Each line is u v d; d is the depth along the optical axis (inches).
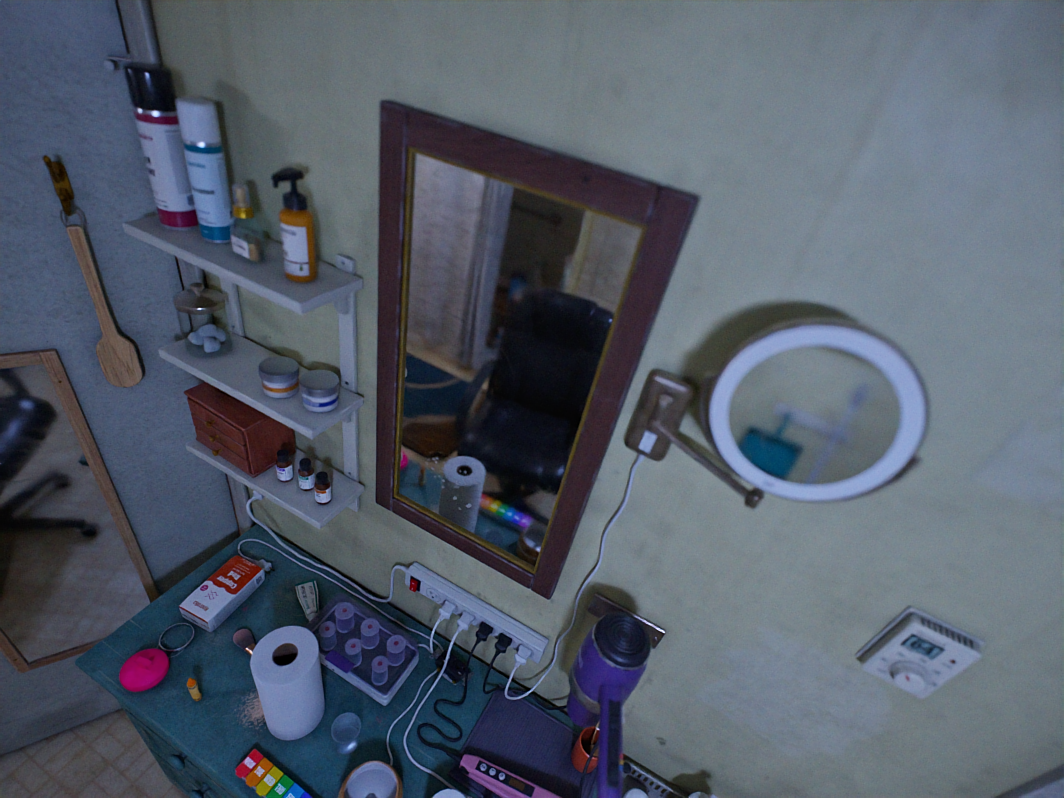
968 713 28.26
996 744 28.41
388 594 51.36
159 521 53.50
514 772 41.67
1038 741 27.18
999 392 20.56
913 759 31.53
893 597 26.92
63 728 64.24
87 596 54.19
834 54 17.97
